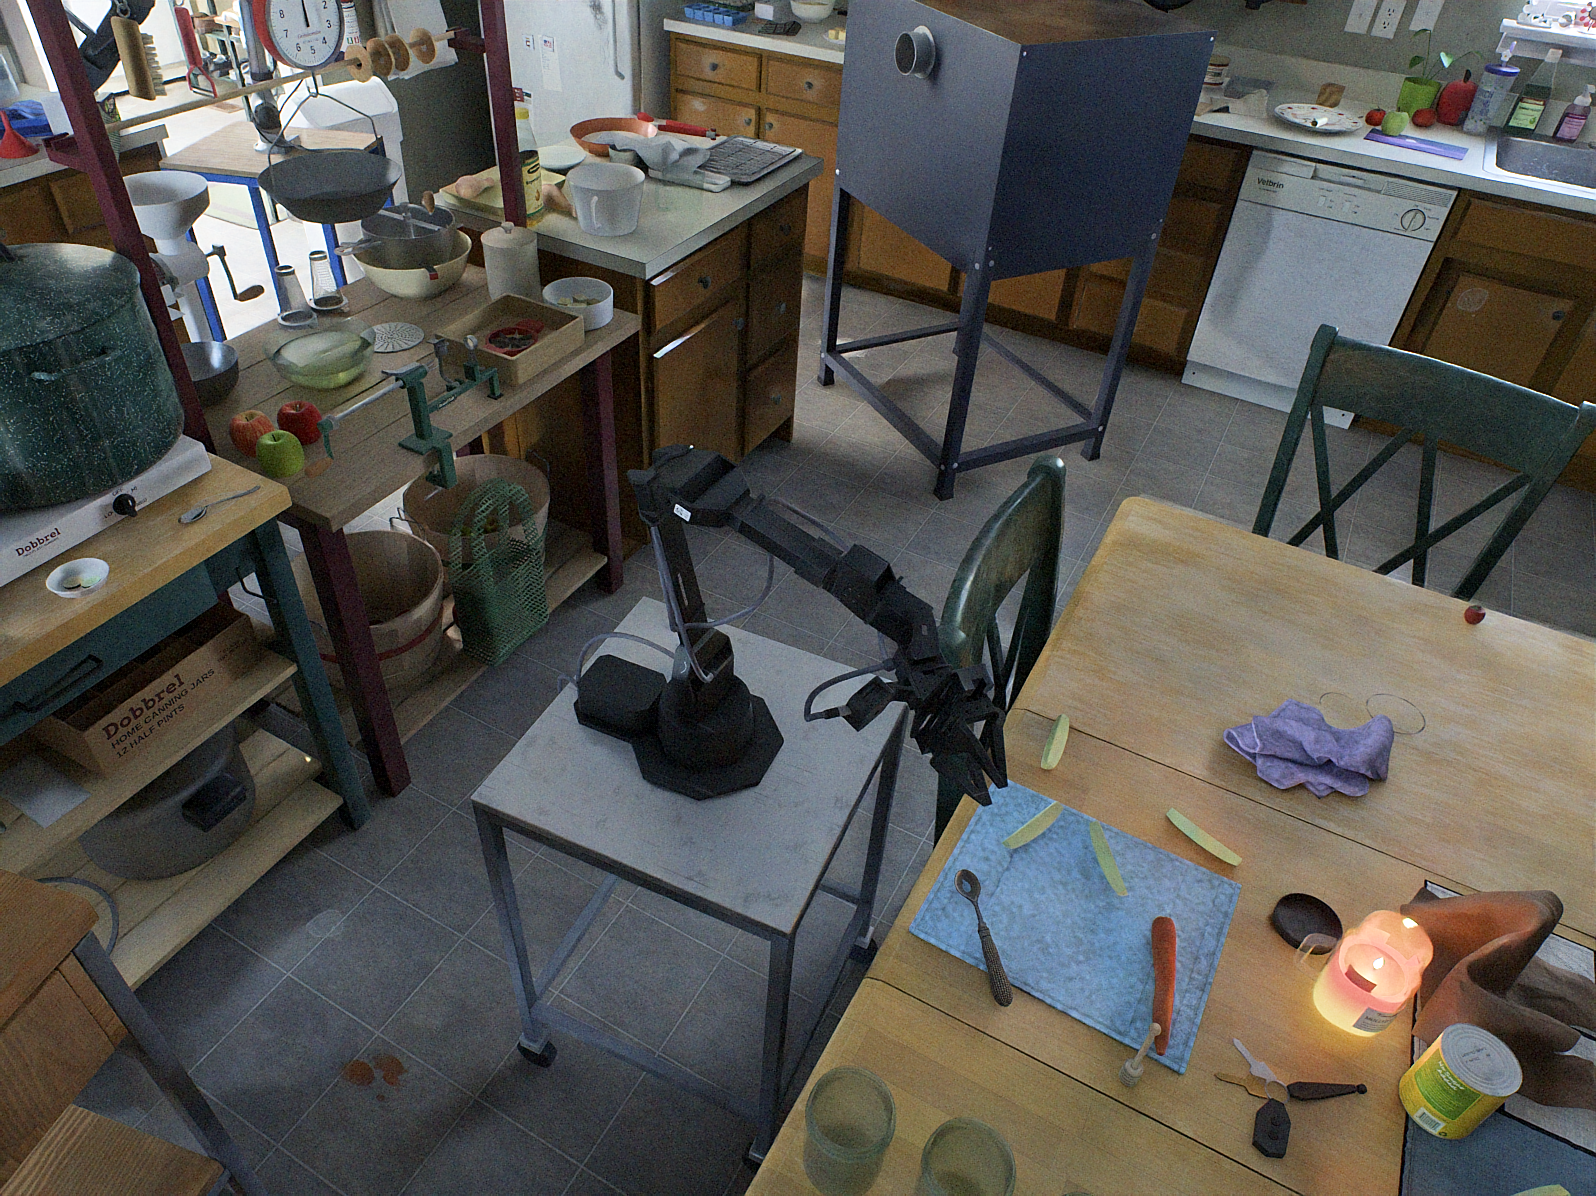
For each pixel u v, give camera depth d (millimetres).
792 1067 1705
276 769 2210
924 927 1271
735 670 1619
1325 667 1663
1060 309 3955
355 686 2105
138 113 5696
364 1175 1733
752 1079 1889
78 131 1510
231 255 4385
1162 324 3793
